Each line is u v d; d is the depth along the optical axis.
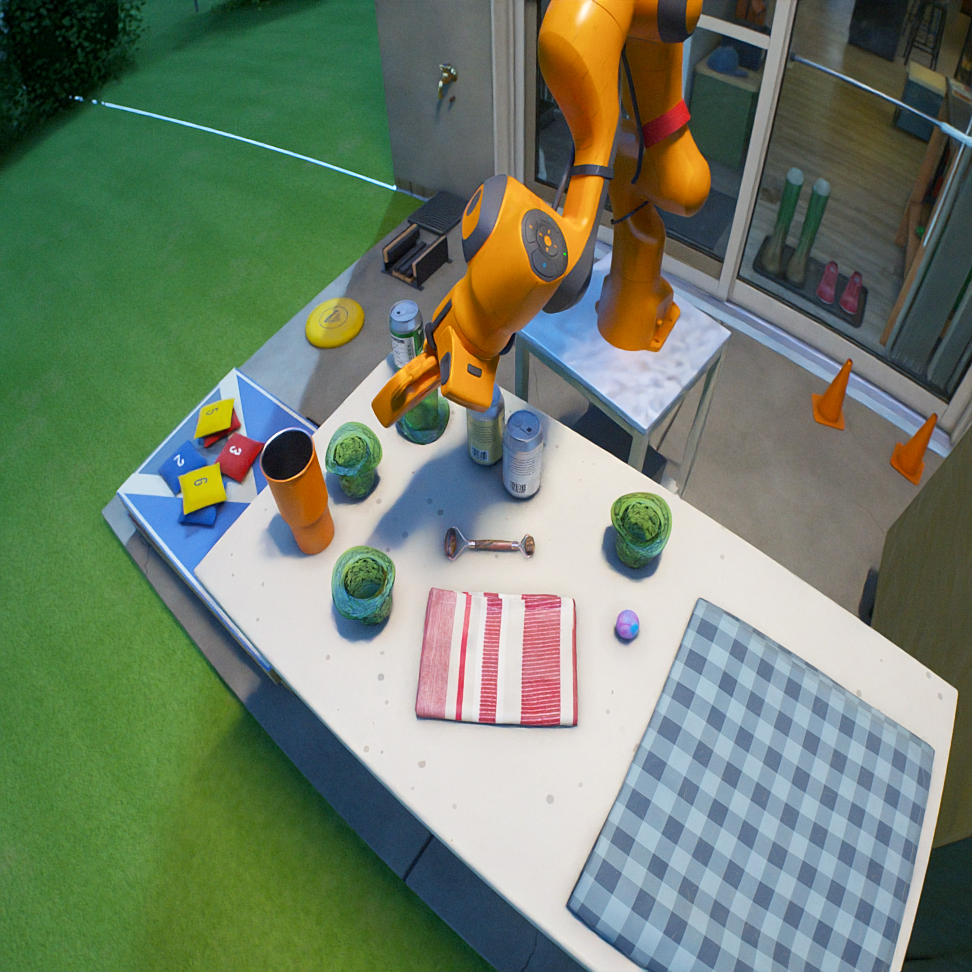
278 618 0.885
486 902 1.290
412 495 0.992
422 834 1.386
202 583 0.931
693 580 0.873
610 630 0.841
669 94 0.837
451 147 2.756
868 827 0.641
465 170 2.791
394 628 0.866
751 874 0.638
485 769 0.749
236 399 2.022
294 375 2.292
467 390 0.671
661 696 0.778
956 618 0.905
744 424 2.018
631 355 1.213
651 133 0.887
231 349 2.534
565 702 0.774
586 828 0.699
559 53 0.624
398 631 0.863
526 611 0.852
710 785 0.704
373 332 2.394
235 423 1.930
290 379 2.282
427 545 0.939
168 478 1.821
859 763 0.687
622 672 0.806
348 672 0.833
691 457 1.512
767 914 0.608
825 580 1.662
